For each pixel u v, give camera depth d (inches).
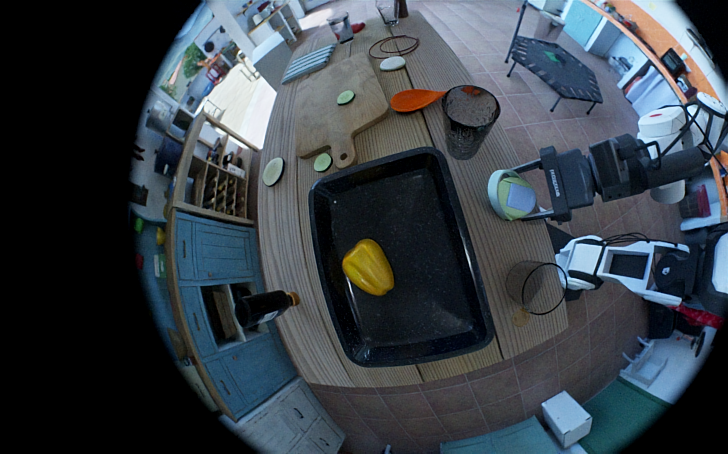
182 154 14.89
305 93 14.37
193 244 17.14
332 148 12.53
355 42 17.59
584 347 35.44
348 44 17.57
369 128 13.69
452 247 11.32
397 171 12.04
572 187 8.33
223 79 85.61
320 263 9.55
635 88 50.91
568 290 34.93
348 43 17.66
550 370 34.38
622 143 5.76
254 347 23.76
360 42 17.49
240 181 42.98
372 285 10.04
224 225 30.54
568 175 8.45
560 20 49.59
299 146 12.70
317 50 16.98
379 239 11.60
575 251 21.79
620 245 43.24
